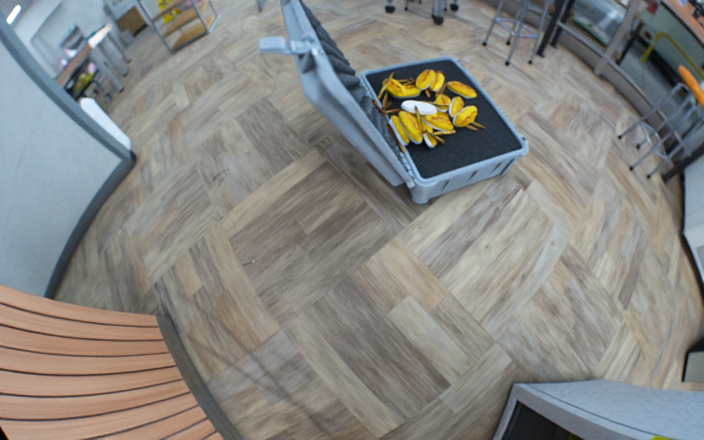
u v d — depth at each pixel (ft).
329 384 1.878
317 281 2.263
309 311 2.159
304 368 1.948
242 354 2.013
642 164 2.402
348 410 1.764
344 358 1.970
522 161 2.575
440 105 2.074
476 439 1.497
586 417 0.665
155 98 4.049
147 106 3.987
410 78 2.481
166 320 2.058
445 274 2.190
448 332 1.982
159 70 4.751
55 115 1.289
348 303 2.165
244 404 1.793
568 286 1.971
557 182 2.433
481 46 3.559
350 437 1.641
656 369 1.134
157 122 3.604
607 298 1.815
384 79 2.541
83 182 2.369
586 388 1.215
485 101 2.330
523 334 1.871
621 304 1.736
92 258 2.580
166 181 2.945
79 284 2.394
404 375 1.867
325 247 2.385
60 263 2.377
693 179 1.599
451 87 2.357
